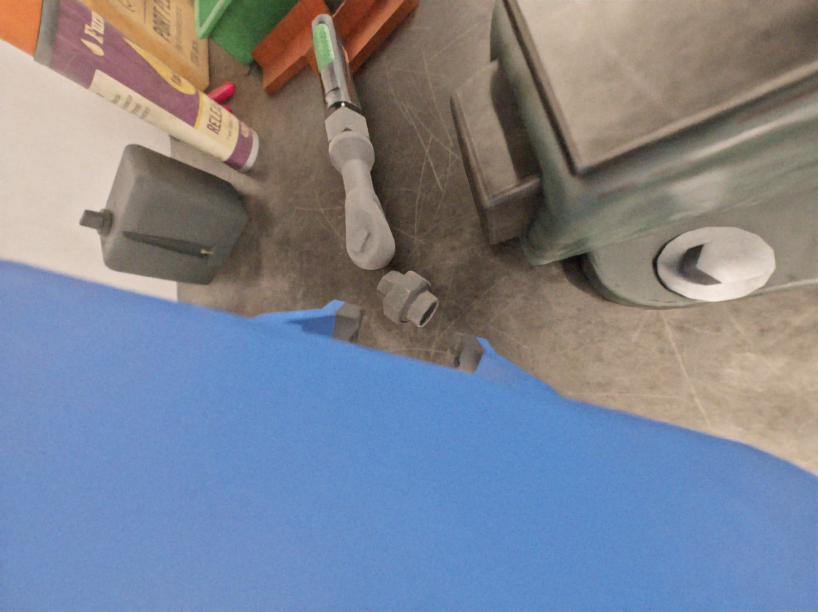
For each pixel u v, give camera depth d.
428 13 0.183
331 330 0.077
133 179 0.212
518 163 0.069
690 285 0.095
